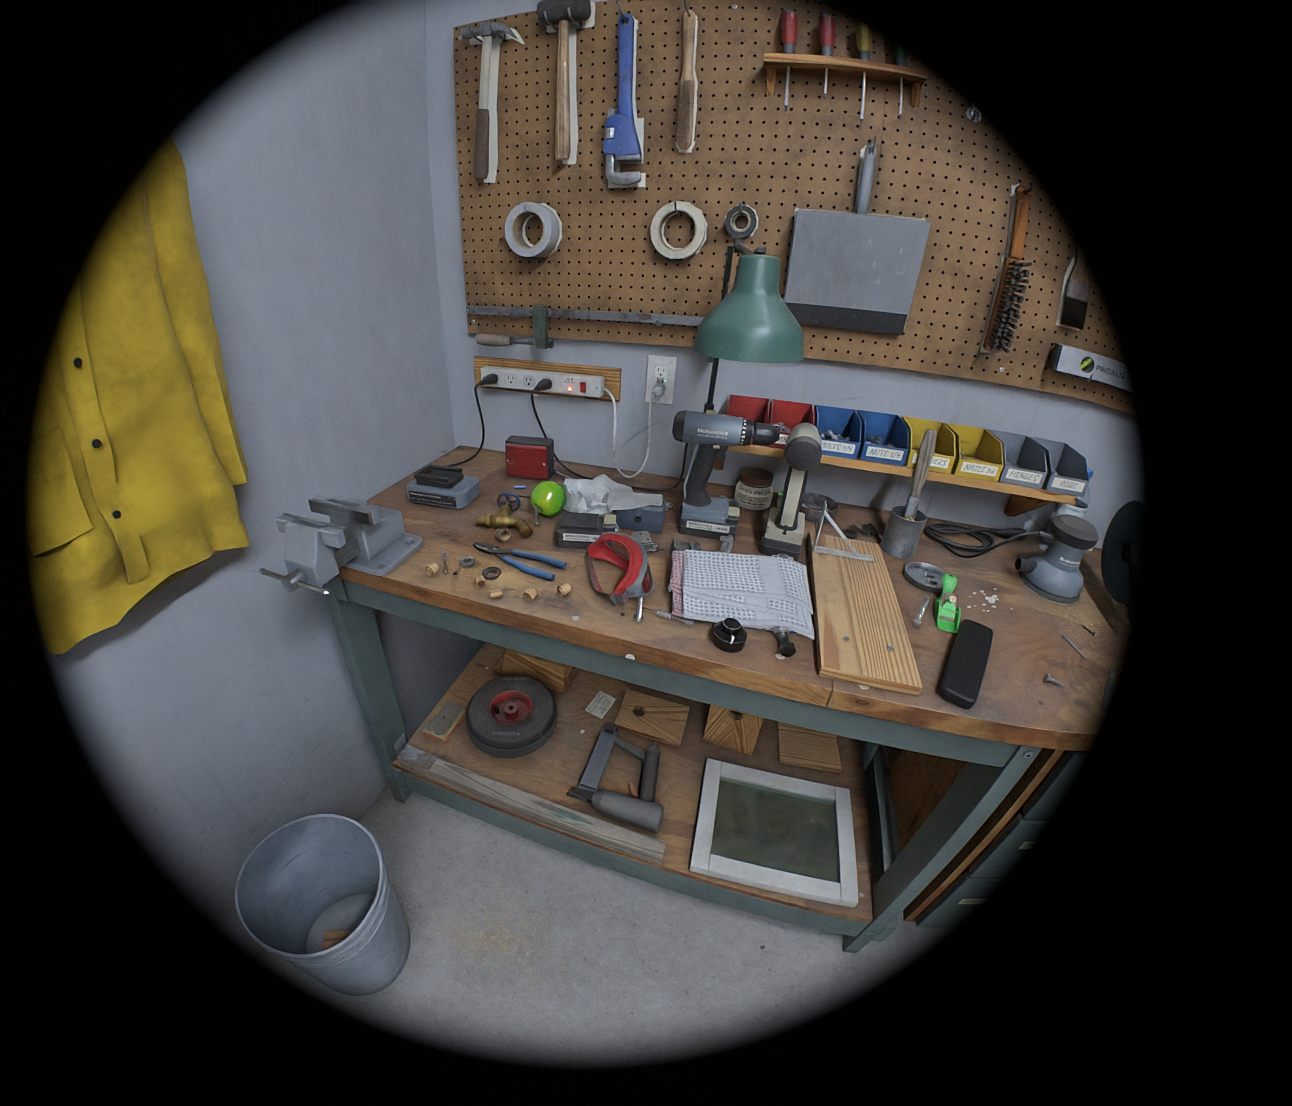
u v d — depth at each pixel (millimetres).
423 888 1149
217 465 711
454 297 1267
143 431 591
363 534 854
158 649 722
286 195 798
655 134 928
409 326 1194
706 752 1321
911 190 819
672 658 714
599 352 1201
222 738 858
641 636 736
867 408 1045
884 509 1125
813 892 954
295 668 1023
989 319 862
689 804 1184
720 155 908
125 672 667
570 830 1106
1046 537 804
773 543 926
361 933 784
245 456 837
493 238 1137
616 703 1474
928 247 851
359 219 972
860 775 1238
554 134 989
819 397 1071
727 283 890
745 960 1002
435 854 1232
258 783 950
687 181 950
